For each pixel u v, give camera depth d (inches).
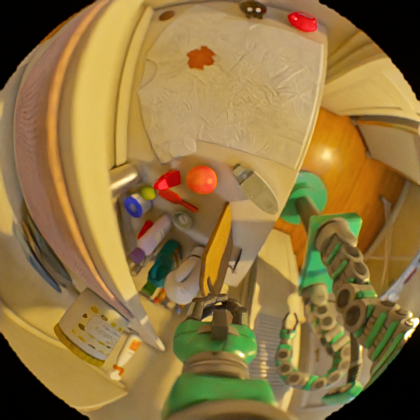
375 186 35.42
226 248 20.40
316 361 41.24
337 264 14.38
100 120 2.01
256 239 23.79
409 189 22.02
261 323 27.43
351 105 19.25
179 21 9.10
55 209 2.80
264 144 16.55
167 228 25.32
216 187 21.55
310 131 13.90
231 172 19.81
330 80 15.21
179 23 9.37
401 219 27.22
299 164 16.37
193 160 20.56
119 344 20.88
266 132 15.75
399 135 10.22
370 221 42.10
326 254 17.85
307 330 66.31
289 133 14.86
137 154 22.68
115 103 16.53
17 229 6.08
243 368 2.93
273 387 13.45
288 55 9.49
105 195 2.90
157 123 18.98
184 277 19.37
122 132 20.16
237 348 3.87
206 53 12.15
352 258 12.39
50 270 8.42
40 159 1.99
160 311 30.88
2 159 3.69
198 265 22.60
